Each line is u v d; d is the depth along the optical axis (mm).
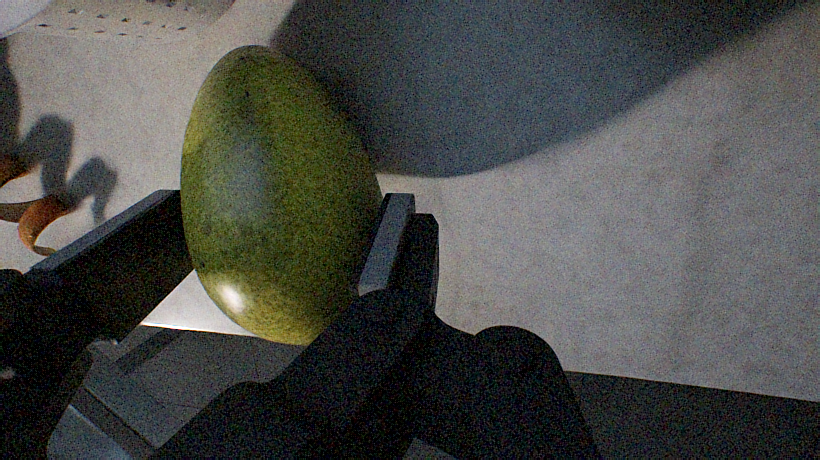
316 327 83
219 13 121
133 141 149
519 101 114
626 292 125
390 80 120
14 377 69
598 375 1137
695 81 103
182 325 177
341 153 88
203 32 129
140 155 151
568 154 116
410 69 118
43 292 71
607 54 105
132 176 155
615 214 118
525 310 136
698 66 102
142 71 138
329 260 78
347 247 81
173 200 96
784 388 124
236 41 127
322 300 79
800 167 104
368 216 87
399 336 51
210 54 131
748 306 119
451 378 50
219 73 94
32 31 96
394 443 57
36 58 146
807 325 117
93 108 148
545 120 114
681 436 1142
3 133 162
